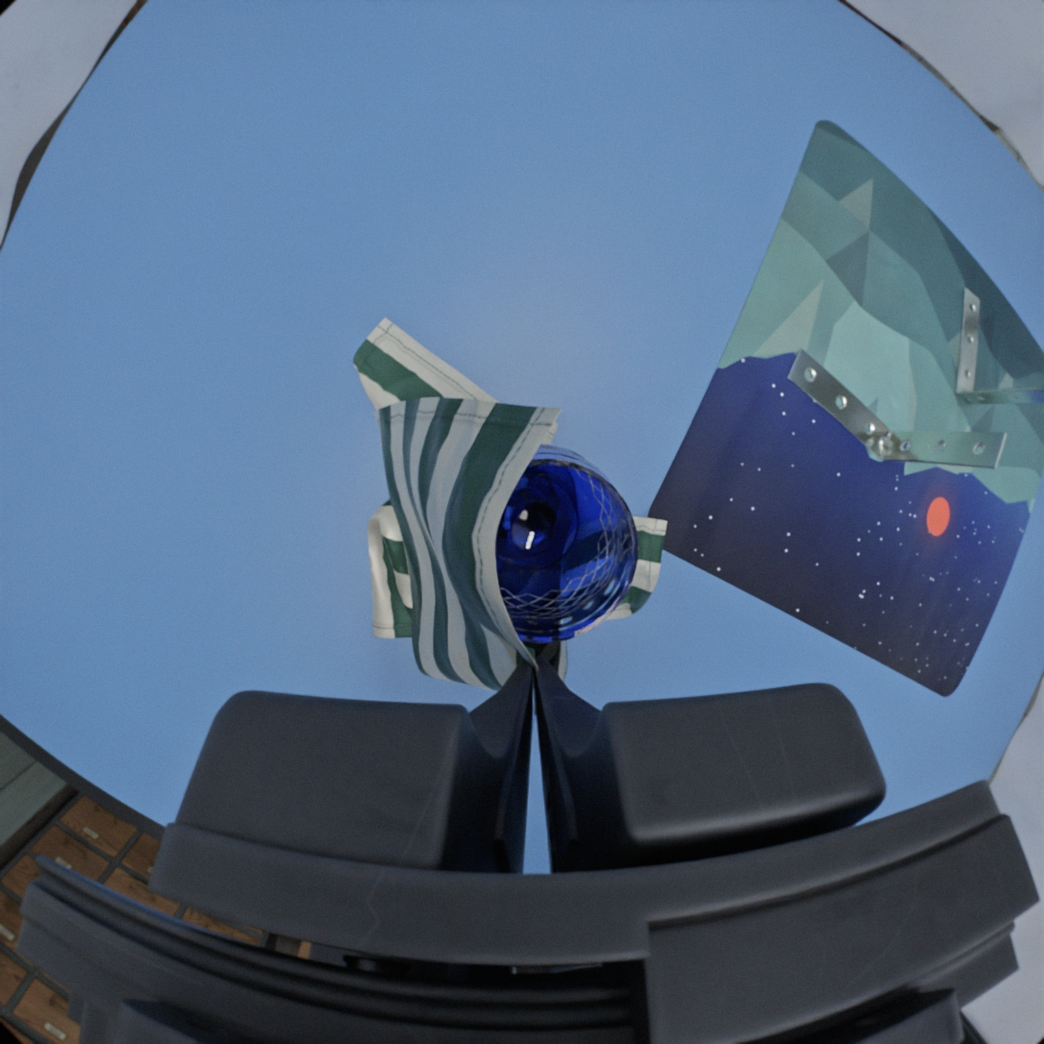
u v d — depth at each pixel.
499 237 0.244
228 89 0.207
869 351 0.271
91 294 0.221
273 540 0.259
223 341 0.239
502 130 0.233
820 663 0.303
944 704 0.329
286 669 0.271
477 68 0.223
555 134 0.236
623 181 0.244
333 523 0.261
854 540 0.290
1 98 0.120
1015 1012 0.146
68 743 0.265
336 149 0.226
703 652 0.292
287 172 0.225
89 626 0.254
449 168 0.235
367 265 0.240
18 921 0.433
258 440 0.250
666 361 0.263
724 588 0.286
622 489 0.271
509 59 0.224
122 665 0.261
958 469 0.292
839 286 0.263
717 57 0.231
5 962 0.313
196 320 0.235
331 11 0.203
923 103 0.242
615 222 0.248
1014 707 0.350
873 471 0.284
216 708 0.271
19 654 0.251
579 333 0.256
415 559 0.228
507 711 0.087
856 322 0.267
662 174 0.244
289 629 0.267
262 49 0.203
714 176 0.247
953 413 0.284
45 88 0.150
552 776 0.073
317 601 0.266
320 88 0.216
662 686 0.293
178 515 0.251
